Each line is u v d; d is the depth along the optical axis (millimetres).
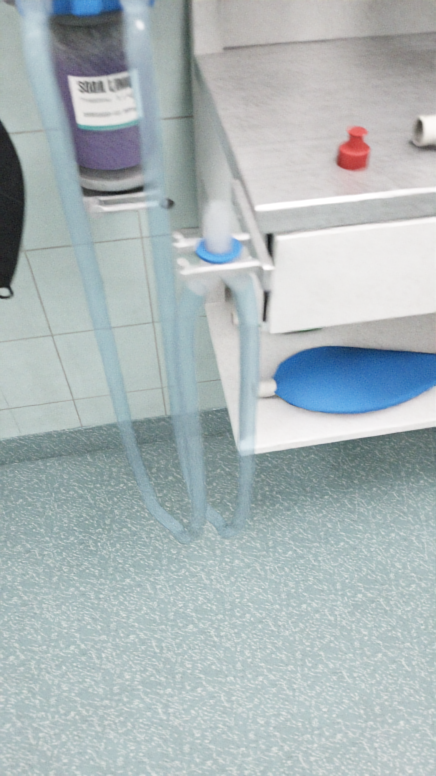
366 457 1395
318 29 758
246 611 1156
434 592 1174
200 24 717
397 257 569
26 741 1011
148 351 1198
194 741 1007
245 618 1147
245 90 664
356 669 1080
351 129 525
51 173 875
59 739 1012
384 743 1000
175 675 1079
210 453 1411
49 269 1005
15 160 584
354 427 874
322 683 1065
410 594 1173
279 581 1195
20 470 1387
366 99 643
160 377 1264
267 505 1313
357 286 589
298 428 874
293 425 878
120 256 1010
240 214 512
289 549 1242
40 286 1028
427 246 565
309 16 745
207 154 753
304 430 871
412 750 992
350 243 546
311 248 543
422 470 1368
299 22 748
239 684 1067
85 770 981
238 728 1019
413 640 1113
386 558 1225
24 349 1135
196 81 762
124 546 1253
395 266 577
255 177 534
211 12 709
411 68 701
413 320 1029
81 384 1238
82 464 1395
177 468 1383
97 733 1017
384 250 559
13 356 1144
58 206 918
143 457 1406
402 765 978
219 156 655
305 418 887
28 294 1037
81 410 1302
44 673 1084
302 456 1400
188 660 1096
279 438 862
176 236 467
